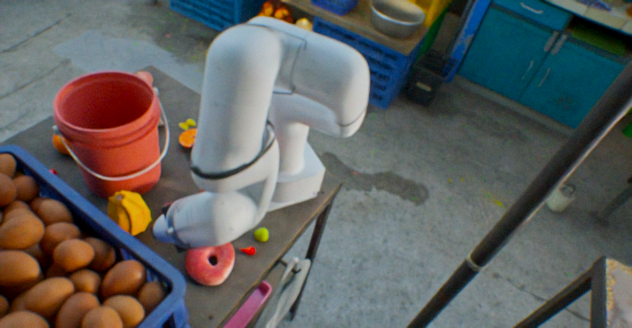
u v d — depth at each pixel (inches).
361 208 75.63
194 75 93.30
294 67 19.26
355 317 61.16
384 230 73.15
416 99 101.37
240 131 18.11
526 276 72.00
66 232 20.69
